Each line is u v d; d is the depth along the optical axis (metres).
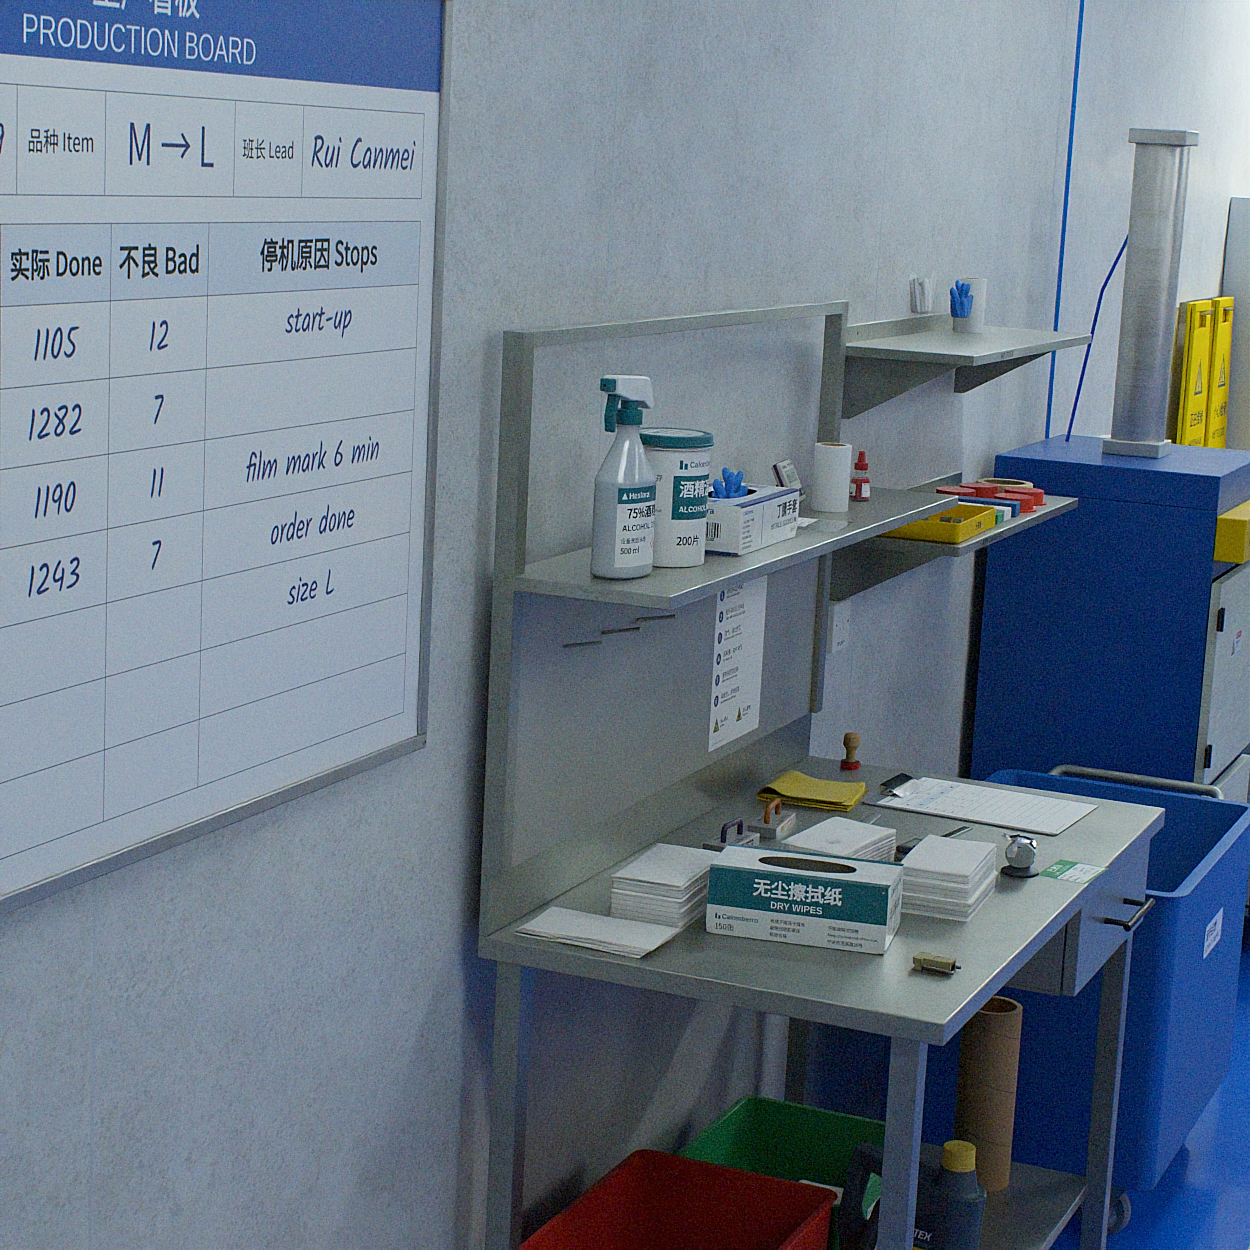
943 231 4.816
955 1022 3.055
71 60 2.308
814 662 4.272
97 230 2.373
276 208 2.651
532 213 3.219
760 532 3.471
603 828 3.554
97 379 2.400
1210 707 5.115
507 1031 3.270
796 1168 4.077
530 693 3.269
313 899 2.915
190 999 2.699
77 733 2.438
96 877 2.486
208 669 2.636
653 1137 3.989
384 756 2.996
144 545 2.503
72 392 2.367
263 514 2.698
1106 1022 4.136
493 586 3.172
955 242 4.895
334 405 2.806
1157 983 4.319
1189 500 5.070
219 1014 2.756
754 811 3.940
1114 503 5.132
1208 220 7.039
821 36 4.093
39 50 2.264
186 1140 2.726
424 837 3.150
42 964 2.449
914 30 4.518
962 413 5.076
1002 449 5.380
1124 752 5.198
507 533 3.153
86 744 2.454
